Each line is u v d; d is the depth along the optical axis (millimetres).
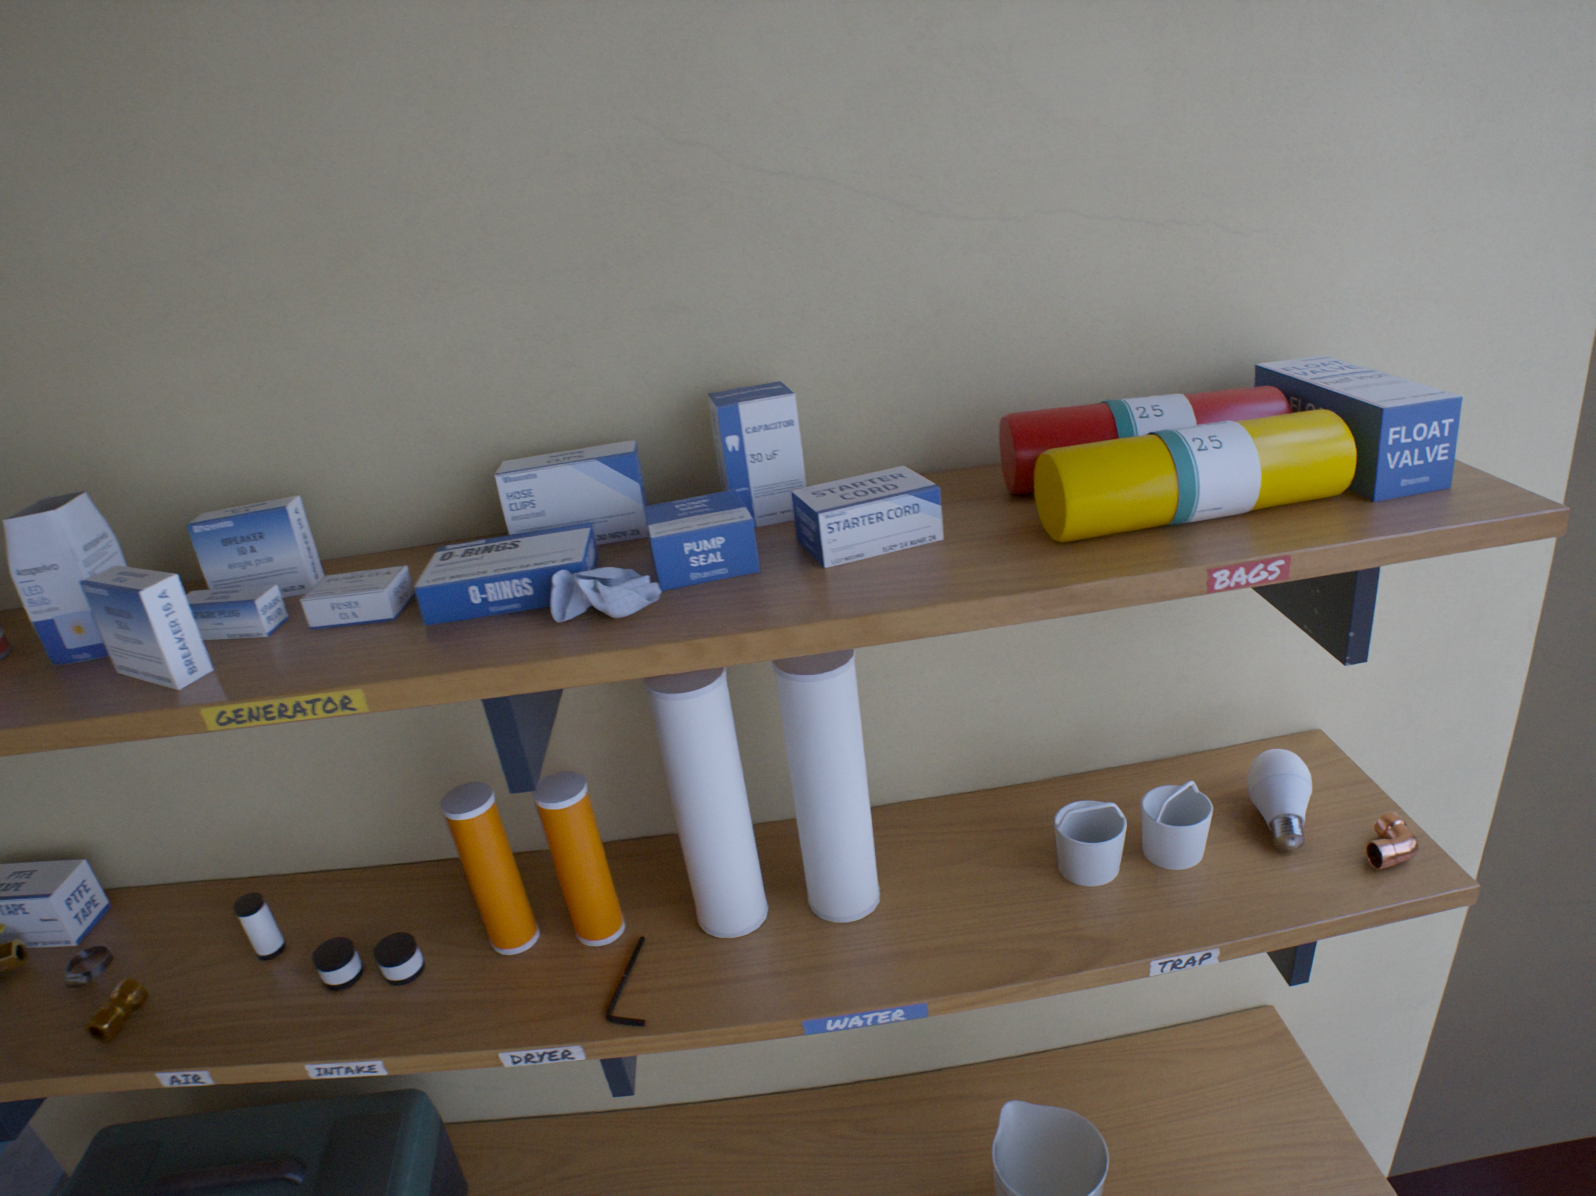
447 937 843
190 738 882
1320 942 1097
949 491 776
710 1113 1099
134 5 641
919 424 815
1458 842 1054
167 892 932
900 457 825
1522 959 1150
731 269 756
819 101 711
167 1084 716
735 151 721
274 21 655
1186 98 724
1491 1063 1232
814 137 721
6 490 774
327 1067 715
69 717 586
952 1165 996
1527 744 1006
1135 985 1095
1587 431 860
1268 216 764
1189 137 736
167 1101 1082
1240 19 702
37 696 623
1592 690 984
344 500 804
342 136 692
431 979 794
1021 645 903
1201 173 748
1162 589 597
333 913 885
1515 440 858
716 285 760
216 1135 912
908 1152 1019
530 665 587
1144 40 706
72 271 710
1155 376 812
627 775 928
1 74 650
